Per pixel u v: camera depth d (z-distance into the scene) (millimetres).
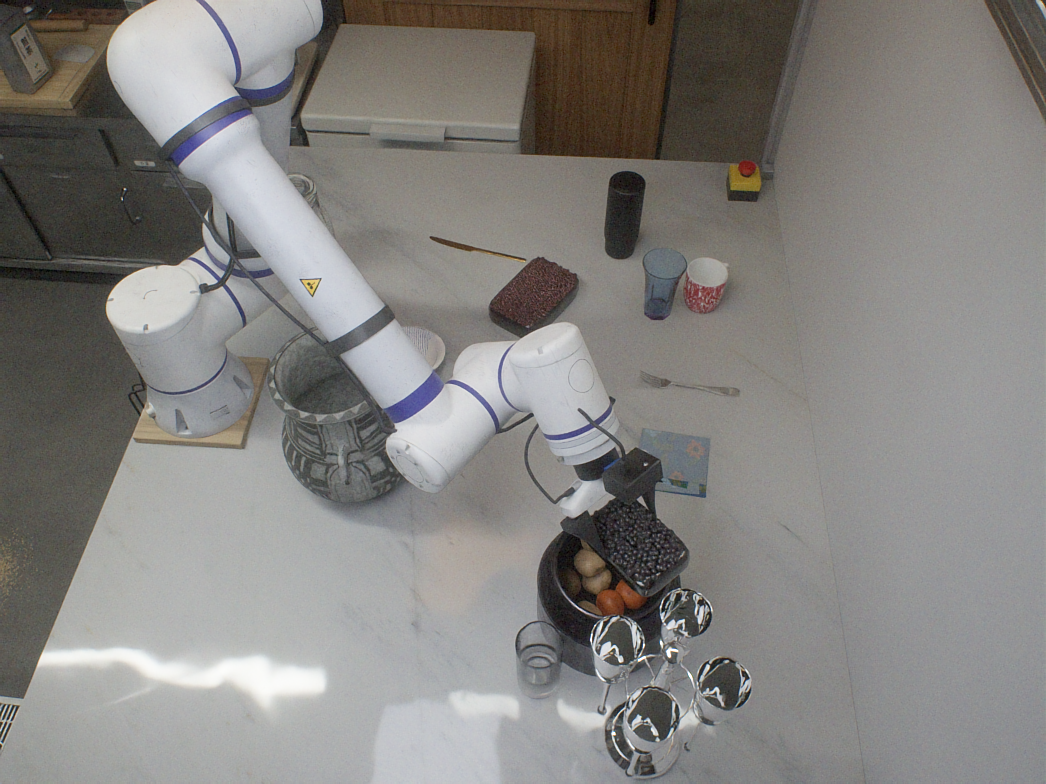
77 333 2961
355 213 2013
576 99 2830
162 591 1441
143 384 1648
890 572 1199
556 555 1279
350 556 1477
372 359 1077
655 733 1059
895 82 1280
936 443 1074
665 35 2606
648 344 1756
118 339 2942
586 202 2025
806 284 1717
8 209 2754
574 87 2795
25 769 1269
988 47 986
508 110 2284
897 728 1141
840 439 1452
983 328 967
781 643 1372
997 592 902
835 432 1481
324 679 1348
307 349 1424
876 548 1258
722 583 1437
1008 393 904
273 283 1531
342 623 1404
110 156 2498
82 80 2443
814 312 1650
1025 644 841
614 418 1128
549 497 1138
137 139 2437
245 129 992
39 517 2521
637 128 2883
